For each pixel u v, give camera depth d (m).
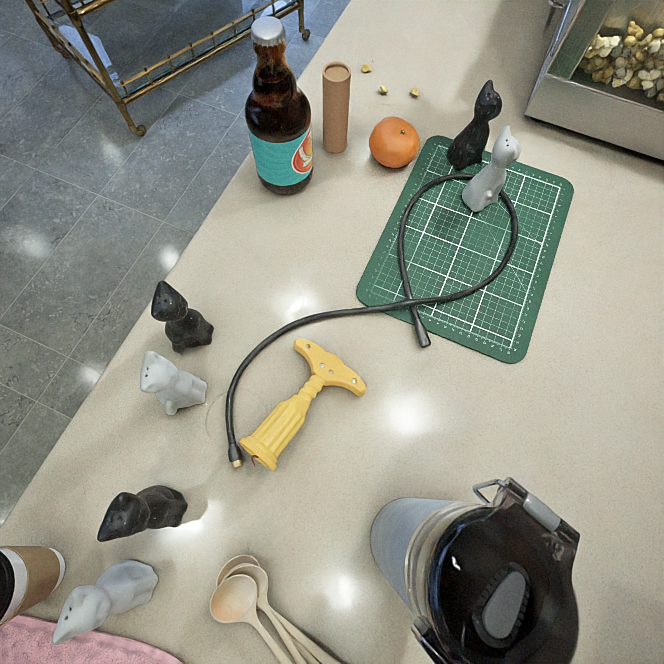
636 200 0.594
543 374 0.501
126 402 0.482
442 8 0.732
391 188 0.594
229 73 1.942
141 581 0.392
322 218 0.575
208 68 1.951
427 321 0.520
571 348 0.514
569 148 0.625
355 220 0.575
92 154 1.764
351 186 0.595
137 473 0.455
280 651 0.384
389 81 0.668
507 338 0.514
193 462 0.460
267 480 0.455
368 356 0.506
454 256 0.554
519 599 0.199
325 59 0.684
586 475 0.462
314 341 0.512
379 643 0.404
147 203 1.681
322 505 0.447
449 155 0.597
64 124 1.819
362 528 0.439
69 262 1.581
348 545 0.434
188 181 1.722
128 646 0.396
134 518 0.346
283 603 0.415
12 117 1.828
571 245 0.566
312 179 0.598
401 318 0.521
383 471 0.460
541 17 0.728
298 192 0.590
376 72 0.675
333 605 0.415
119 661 0.391
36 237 1.618
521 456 0.468
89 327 1.491
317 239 0.563
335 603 0.415
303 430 0.474
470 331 0.517
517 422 0.481
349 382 0.475
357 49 0.693
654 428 0.481
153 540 0.432
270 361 0.502
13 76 1.914
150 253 1.600
